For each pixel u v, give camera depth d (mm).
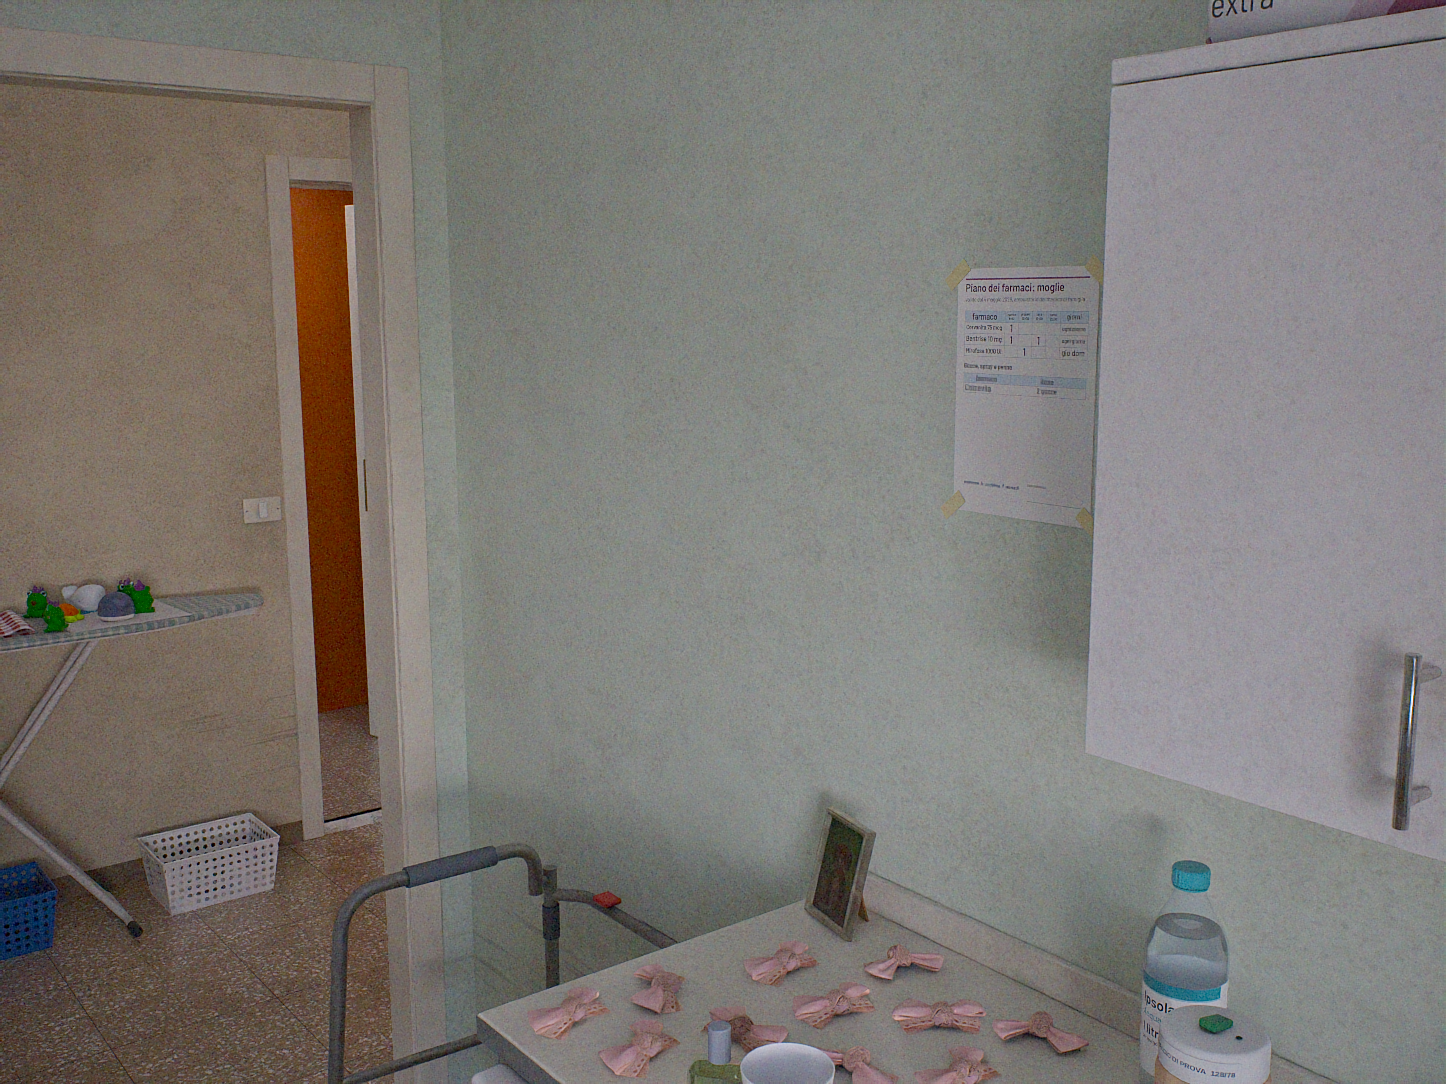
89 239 3983
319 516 5919
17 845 4071
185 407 4205
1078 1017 1671
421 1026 2938
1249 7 1196
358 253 2743
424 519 2795
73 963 3762
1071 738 1669
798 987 1747
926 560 1826
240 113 4195
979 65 1671
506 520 2697
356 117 2686
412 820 2864
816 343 1949
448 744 2907
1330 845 1421
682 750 2311
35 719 3876
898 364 1829
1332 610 1136
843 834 1918
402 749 2838
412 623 2808
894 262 1815
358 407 5470
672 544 2272
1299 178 1120
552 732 2643
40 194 3892
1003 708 1748
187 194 4131
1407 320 1064
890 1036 1630
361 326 2768
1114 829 1633
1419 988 1363
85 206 3966
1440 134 1031
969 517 1759
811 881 1954
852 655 1958
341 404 5916
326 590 5980
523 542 2654
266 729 4487
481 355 2706
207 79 2435
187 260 4155
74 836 4165
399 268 2696
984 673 1767
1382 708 1112
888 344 1839
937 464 1793
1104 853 1648
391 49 2643
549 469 2551
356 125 2690
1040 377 1646
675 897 2373
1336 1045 1439
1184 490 1233
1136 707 1297
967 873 1827
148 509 4177
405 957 2924
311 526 5903
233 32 2464
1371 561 1106
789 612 2057
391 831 2913
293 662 4505
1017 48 1625
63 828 4143
